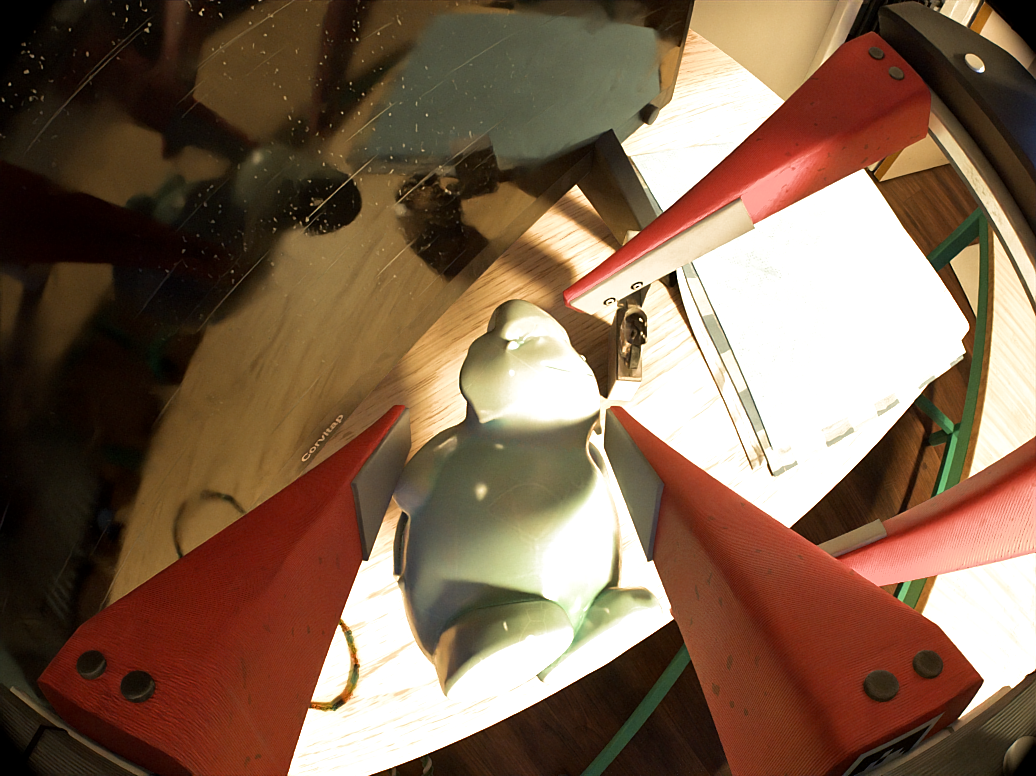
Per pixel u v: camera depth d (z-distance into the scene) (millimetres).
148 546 131
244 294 113
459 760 876
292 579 59
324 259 132
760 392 259
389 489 114
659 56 201
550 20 127
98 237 65
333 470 91
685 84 336
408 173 135
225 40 60
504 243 222
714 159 307
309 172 104
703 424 259
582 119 193
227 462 150
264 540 63
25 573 77
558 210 300
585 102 184
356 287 154
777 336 267
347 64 88
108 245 68
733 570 59
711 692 58
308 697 57
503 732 895
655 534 93
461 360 274
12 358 57
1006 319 382
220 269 101
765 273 280
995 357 369
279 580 56
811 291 275
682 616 74
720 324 272
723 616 58
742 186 101
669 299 280
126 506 112
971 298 1123
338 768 210
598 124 208
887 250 284
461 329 279
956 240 545
